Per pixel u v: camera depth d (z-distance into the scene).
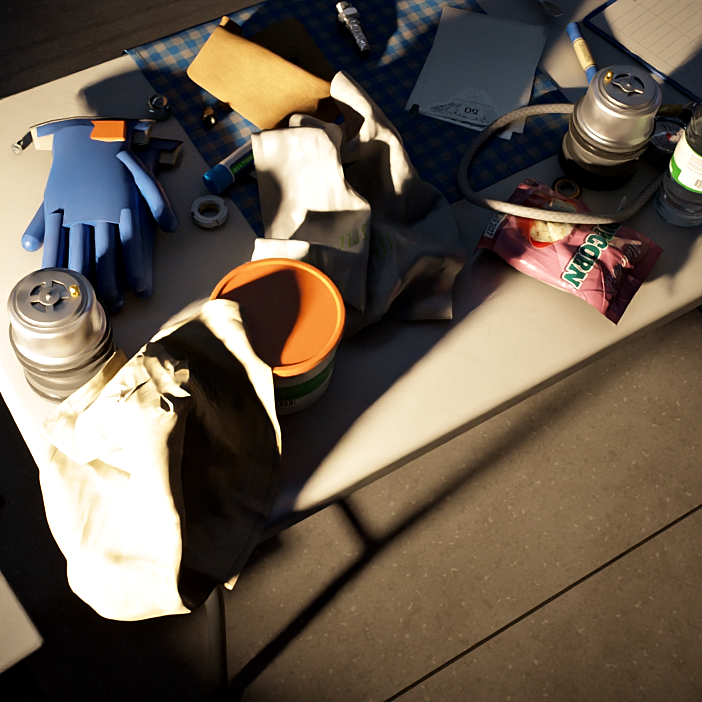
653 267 1.120
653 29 1.308
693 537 1.756
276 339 0.929
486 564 1.709
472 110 1.220
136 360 0.887
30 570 1.658
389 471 1.007
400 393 1.020
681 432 1.860
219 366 0.931
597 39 1.300
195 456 0.915
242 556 0.927
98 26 2.303
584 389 1.894
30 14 2.309
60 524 0.937
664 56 1.284
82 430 0.918
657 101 1.090
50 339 0.903
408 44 1.273
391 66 1.252
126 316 1.047
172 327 0.947
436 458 1.804
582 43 1.270
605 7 1.326
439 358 1.044
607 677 1.625
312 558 1.696
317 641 1.626
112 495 0.941
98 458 0.963
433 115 1.213
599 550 1.734
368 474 0.983
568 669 1.628
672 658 1.647
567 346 1.060
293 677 1.596
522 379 1.038
